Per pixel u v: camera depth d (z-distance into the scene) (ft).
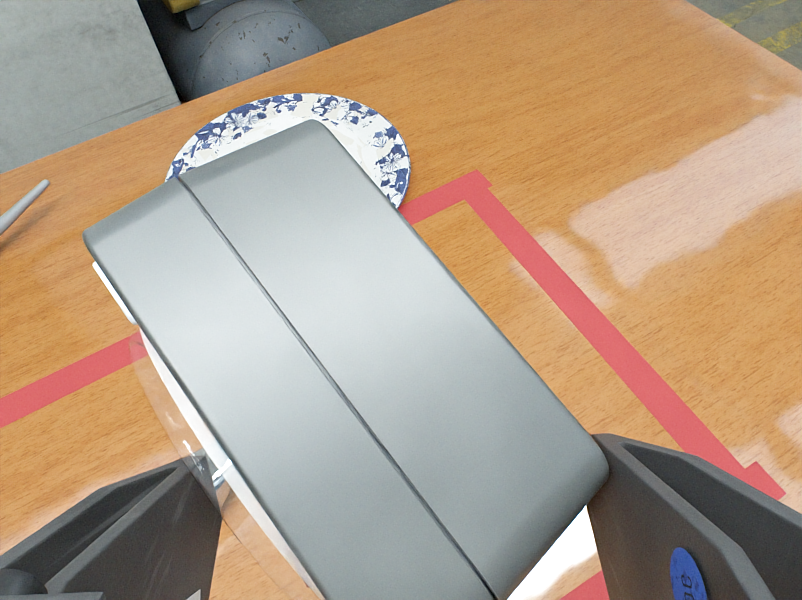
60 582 0.184
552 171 1.993
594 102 2.183
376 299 0.283
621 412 1.503
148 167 2.102
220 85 3.967
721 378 1.541
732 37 2.370
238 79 3.943
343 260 0.288
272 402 0.260
